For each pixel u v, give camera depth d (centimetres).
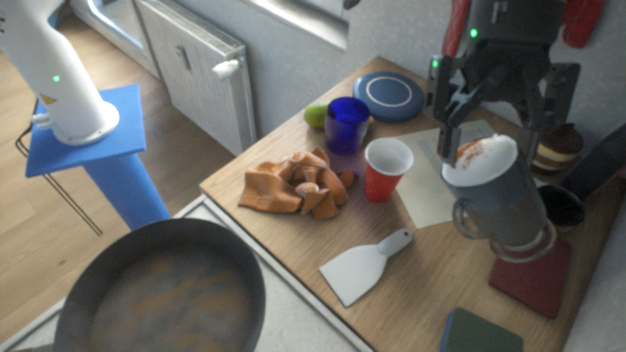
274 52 127.1
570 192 63.8
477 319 49.5
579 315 52.5
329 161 68.3
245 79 134.2
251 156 71.4
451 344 47.4
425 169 70.4
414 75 89.7
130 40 229.4
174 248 57.7
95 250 153.6
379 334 50.9
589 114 68.6
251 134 157.5
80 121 68.9
